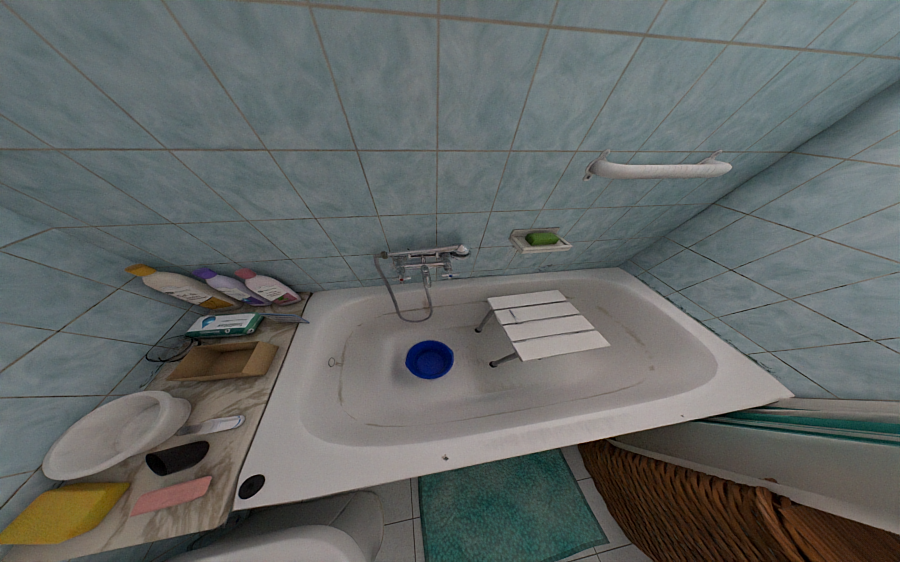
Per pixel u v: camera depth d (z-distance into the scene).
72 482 0.345
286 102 0.265
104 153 0.287
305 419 0.434
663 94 0.315
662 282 0.721
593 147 0.377
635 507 0.552
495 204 0.468
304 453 0.381
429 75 0.261
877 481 0.275
